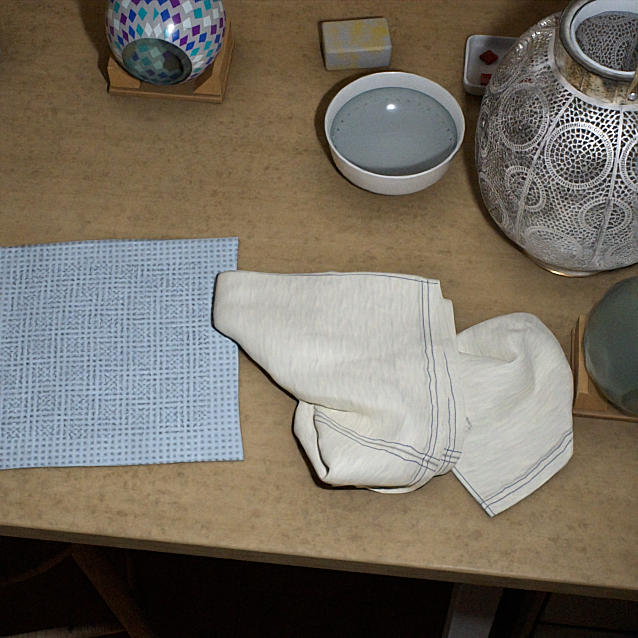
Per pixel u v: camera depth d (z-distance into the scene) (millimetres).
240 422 1138
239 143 1304
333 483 1072
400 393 1096
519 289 1210
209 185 1276
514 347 1115
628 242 1086
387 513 1092
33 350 1175
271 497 1100
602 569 1065
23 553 1407
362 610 1839
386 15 1396
